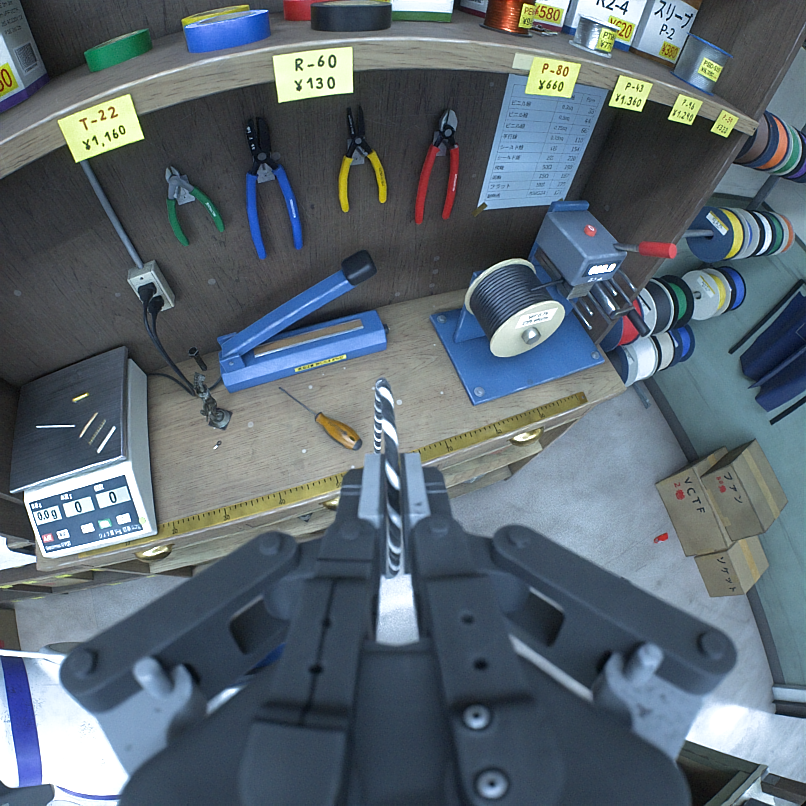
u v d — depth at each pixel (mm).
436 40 180
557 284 534
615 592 61
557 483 1446
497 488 1427
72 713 221
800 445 921
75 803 170
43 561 482
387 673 51
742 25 212
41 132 132
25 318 433
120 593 1119
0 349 446
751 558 1088
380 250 642
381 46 176
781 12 155
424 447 643
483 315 564
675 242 499
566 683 1073
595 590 63
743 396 1155
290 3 202
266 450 624
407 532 94
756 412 1105
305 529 959
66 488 478
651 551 1314
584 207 493
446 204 572
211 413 600
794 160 398
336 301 721
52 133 137
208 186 419
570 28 287
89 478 491
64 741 194
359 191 518
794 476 956
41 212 324
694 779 519
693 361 1376
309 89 188
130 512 502
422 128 451
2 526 437
